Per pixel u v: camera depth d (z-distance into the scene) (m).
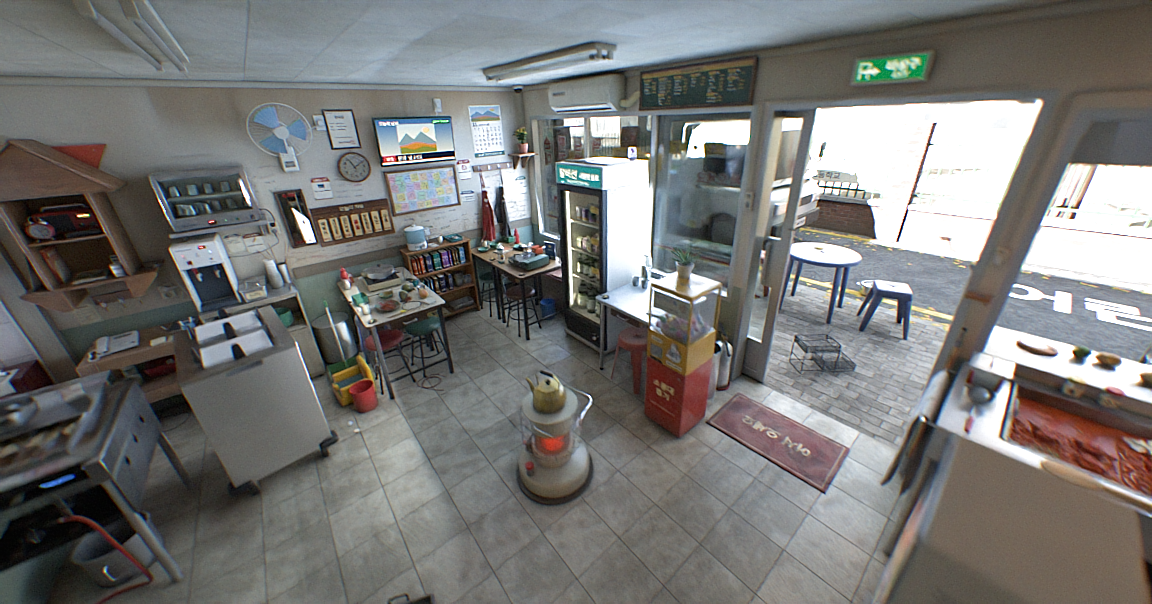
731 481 2.329
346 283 3.444
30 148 2.174
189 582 1.914
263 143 2.931
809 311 4.254
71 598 1.866
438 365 3.555
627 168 3.048
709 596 1.779
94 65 2.016
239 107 2.903
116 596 1.867
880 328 3.876
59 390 1.964
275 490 2.384
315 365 3.373
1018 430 1.611
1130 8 1.375
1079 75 1.495
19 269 2.465
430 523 2.152
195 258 2.714
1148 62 1.377
